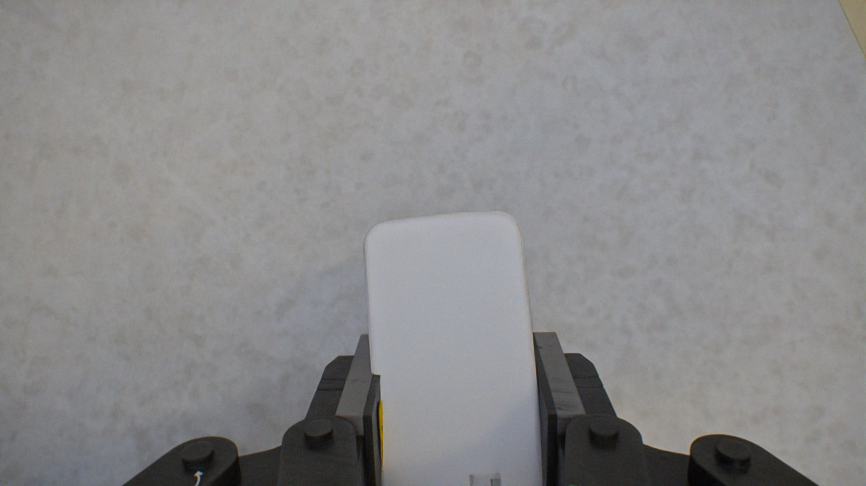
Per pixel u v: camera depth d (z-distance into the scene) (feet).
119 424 0.650
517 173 0.628
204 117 0.677
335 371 0.447
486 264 0.413
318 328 0.635
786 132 0.600
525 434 0.398
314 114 0.662
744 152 0.603
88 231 0.679
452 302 0.413
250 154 0.666
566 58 0.635
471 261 0.415
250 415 0.634
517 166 0.629
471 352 0.408
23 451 0.660
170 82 0.687
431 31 0.656
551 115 0.630
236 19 0.686
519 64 0.640
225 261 0.656
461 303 0.412
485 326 0.409
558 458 0.361
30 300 0.679
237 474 0.329
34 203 0.691
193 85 0.683
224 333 0.647
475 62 0.646
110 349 0.661
